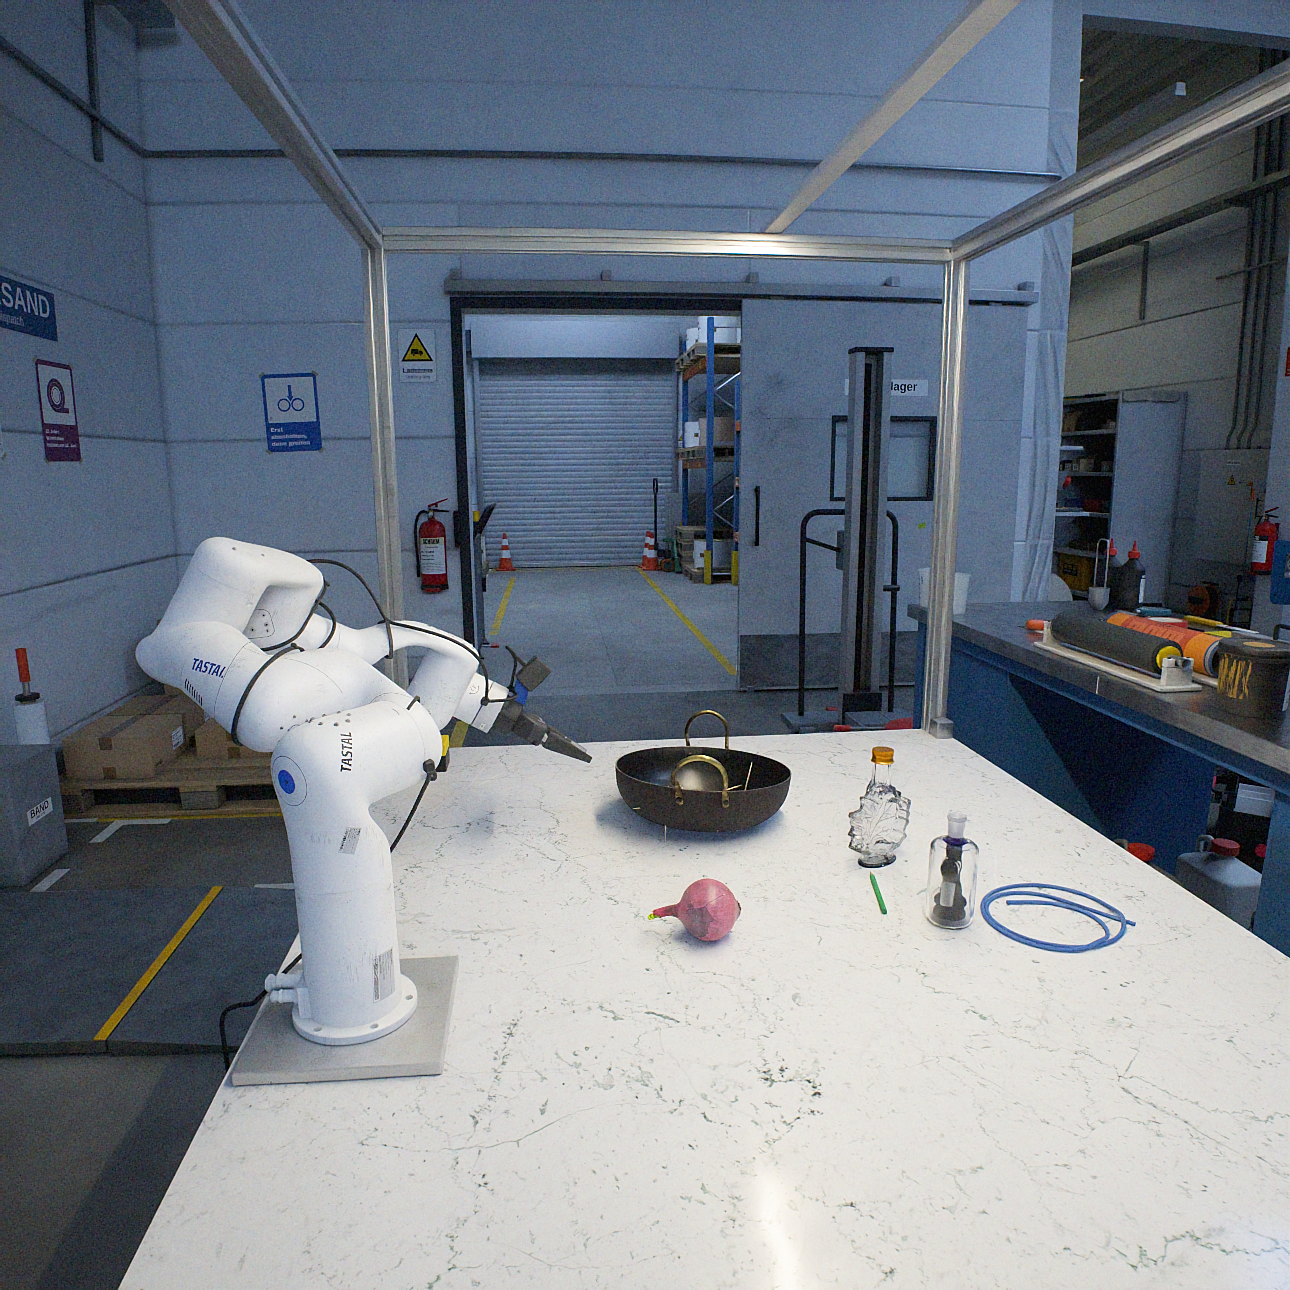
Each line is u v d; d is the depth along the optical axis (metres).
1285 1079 0.796
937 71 0.974
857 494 3.815
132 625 4.375
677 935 1.088
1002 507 5.290
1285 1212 0.646
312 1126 0.761
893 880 1.228
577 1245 0.640
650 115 4.729
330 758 0.809
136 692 4.408
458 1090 0.810
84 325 3.930
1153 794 2.335
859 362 3.705
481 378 11.910
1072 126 4.959
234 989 2.226
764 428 5.056
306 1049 0.845
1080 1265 0.611
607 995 0.962
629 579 10.975
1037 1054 0.849
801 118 4.809
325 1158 0.724
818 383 5.036
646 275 4.893
